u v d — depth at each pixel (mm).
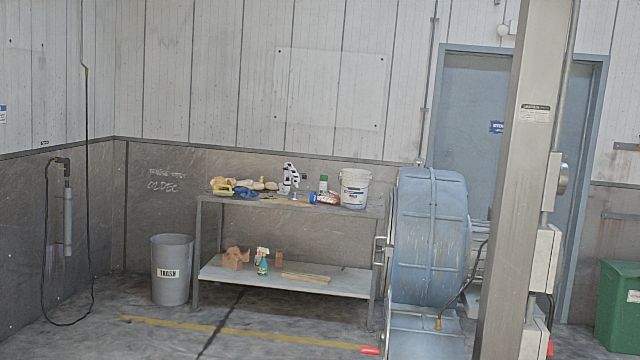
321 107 4655
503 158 1763
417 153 4633
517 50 1718
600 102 4406
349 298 4881
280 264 4655
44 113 3843
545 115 1674
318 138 4699
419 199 1986
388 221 2145
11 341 3655
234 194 4363
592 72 4518
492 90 4647
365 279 4551
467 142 4737
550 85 1661
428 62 4506
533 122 1683
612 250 4594
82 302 4345
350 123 4651
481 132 4712
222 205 4822
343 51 4562
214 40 4658
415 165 4597
